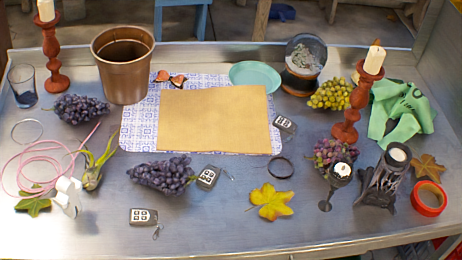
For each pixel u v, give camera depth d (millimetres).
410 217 1031
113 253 887
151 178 959
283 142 1153
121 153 1069
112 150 1071
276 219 992
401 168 967
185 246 921
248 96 1216
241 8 3220
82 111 1089
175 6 3147
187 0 2488
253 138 1143
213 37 2929
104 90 1163
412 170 1137
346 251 1036
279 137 1161
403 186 1096
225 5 3225
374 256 1943
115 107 1170
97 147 1072
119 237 914
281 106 1244
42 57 1220
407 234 983
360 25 3280
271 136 1160
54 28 1068
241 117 1185
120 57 1206
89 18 2951
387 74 1412
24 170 995
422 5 3240
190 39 2887
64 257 843
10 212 911
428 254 1712
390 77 1403
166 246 915
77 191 899
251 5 3266
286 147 1143
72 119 1085
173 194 972
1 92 1107
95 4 3080
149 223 936
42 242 876
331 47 1359
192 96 1220
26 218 909
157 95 1216
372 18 3386
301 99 1274
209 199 1010
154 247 910
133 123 1136
